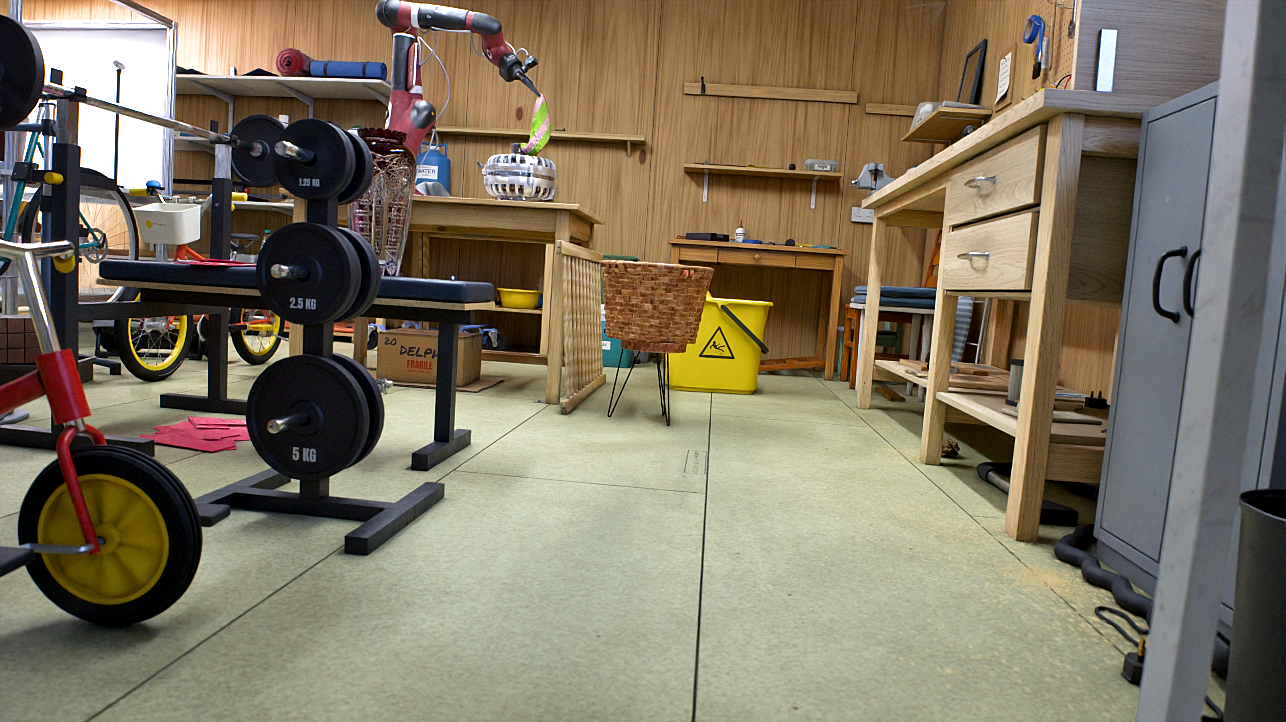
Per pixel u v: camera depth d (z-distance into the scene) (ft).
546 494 5.774
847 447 8.403
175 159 17.799
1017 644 3.680
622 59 16.733
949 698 3.131
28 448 5.915
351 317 4.929
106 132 15.680
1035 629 3.867
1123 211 5.317
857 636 3.677
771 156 16.647
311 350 4.780
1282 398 3.445
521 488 5.889
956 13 15.226
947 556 4.944
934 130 14.324
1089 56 4.978
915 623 3.866
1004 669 3.412
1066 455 5.316
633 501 5.750
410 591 3.844
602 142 16.928
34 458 5.650
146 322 9.435
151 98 15.528
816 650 3.504
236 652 3.093
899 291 12.342
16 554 2.840
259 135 8.306
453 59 17.043
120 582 3.193
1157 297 4.326
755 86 16.476
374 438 4.939
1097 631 3.892
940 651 3.563
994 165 6.255
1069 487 6.928
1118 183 5.304
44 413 7.210
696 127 16.728
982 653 3.564
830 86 16.412
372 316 6.626
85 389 8.615
